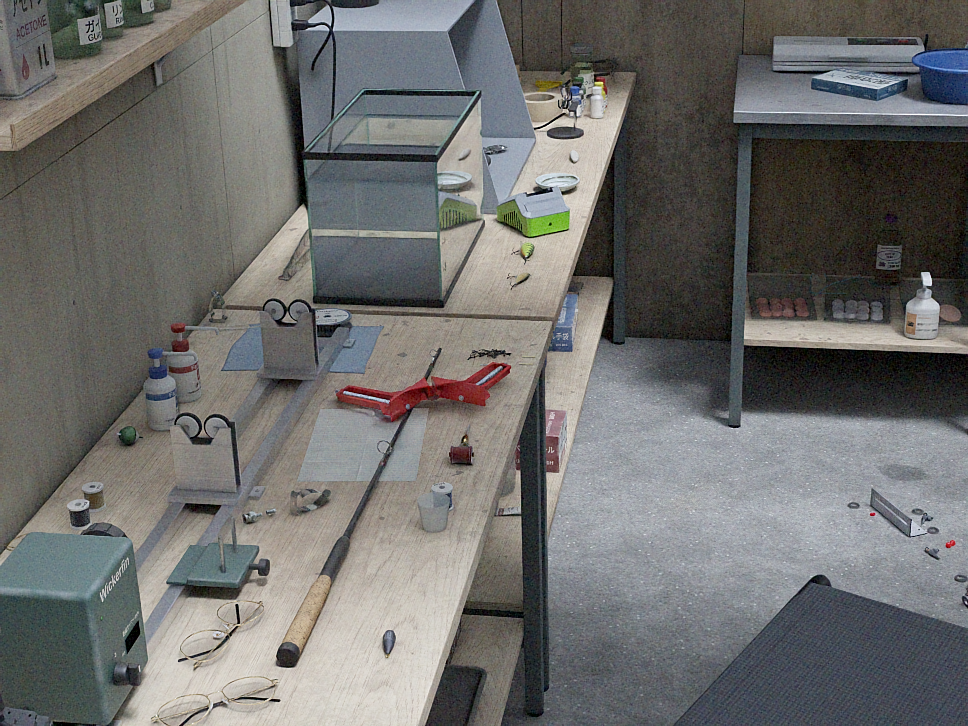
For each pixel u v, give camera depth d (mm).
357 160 2747
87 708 1691
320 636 1884
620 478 3925
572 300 4289
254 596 1969
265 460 2269
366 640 1873
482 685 2747
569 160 3646
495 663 2867
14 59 1825
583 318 4356
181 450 2141
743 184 3897
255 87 3078
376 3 3429
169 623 1911
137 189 2510
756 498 3813
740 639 3269
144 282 2555
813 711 2716
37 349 2180
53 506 2197
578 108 3966
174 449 2142
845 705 2730
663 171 4515
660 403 4313
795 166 4447
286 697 1774
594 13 4368
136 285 2522
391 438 2360
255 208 3109
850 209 4470
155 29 2185
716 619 3339
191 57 2725
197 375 2492
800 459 3990
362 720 1731
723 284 4620
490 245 3130
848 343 4051
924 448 4026
